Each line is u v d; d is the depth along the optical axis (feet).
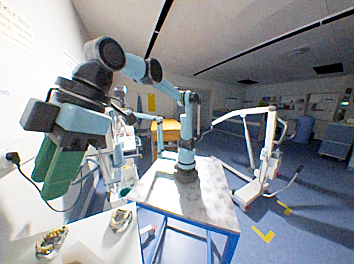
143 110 11.806
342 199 3.971
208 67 10.145
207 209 1.261
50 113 0.345
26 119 0.303
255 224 3.330
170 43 6.303
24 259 0.700
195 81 14.715
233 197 4.057
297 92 13.786
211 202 1.358
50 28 2.327
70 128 0.339
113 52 0.452
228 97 18.471
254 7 3.637
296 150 9.230
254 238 2.936
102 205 3.977
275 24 4.363
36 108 0.310
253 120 11.624
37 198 1.706
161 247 2.775
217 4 3.634
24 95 1.656
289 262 2.335
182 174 1.726
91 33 5.187
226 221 1.115
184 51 7.266
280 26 4.446
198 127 1.720
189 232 3.157
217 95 17.093
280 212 3.683
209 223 1.101
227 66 9.868
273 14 3.852
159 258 2.541
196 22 4.576
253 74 11.974
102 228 1.000
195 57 8.176
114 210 1.197
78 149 0.418
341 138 6.682
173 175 1.889
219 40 5.874
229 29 4.935
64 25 2.943
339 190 4.463
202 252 2.667
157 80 0.752
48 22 2.247
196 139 1.800
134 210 1.209
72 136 0.351
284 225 3.229
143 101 11.587
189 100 1.408
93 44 0.404
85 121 0.376
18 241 0.804
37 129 0.325
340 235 2.742
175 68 10.771
